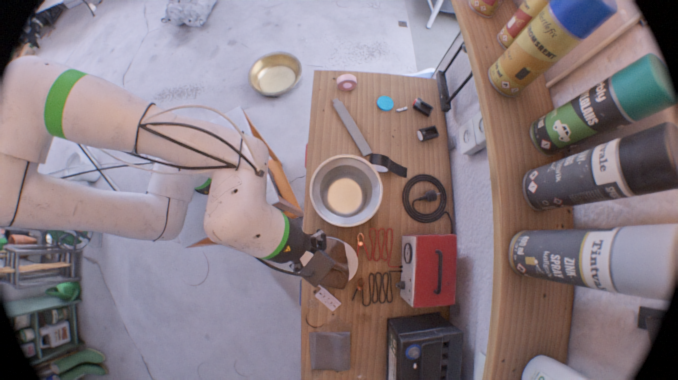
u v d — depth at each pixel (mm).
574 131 226
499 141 302
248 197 361
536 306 260
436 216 725
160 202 526
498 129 305
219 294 1457
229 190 351
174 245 1508
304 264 474
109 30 1917
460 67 664
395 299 685
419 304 561
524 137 305
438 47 1837
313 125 780
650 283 91
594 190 176
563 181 216
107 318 1374
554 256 194
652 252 93
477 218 597
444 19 1912
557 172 226
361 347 656
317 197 611
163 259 1487
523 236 260
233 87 1731
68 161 1369
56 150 1633
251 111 1692
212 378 1335
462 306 619
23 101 179
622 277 115
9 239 1029
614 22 175
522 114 312
